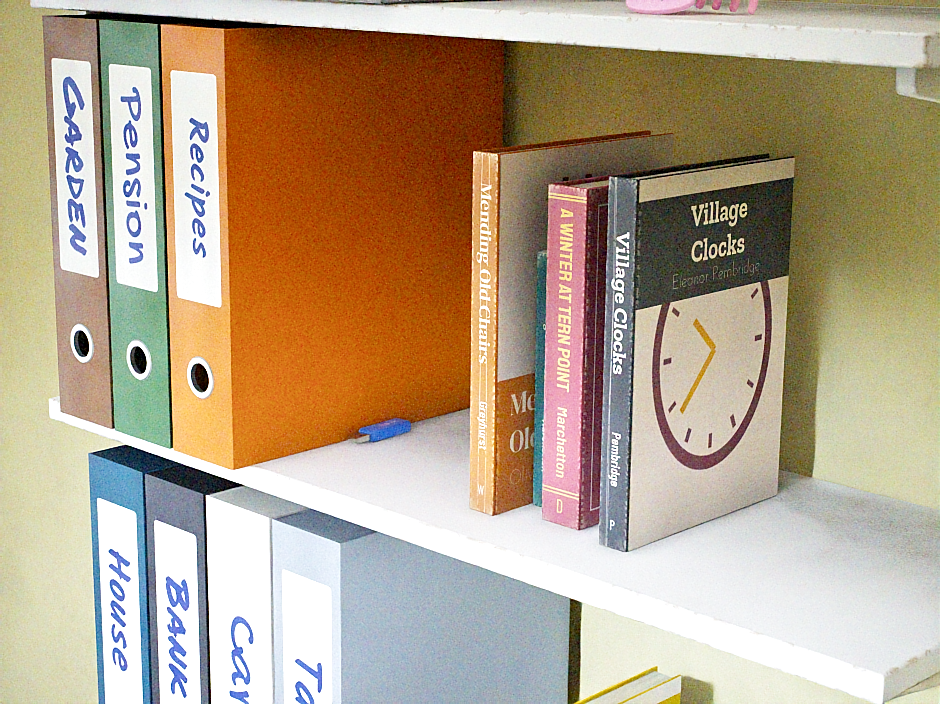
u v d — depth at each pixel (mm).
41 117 1948
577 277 1137
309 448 1346
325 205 1316
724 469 1197
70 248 1396
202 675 1408
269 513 1326
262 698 1357
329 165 1312
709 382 1167
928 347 1228
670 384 1136
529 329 1194
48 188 1961
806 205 1279
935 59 881
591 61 1396
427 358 1423
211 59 1235
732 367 1184
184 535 1394
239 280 1269
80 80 1350
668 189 1100
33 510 2094
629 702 1297
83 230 1379
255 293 1281
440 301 1423
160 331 1330
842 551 1140
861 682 961
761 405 1217
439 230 1408
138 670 1472
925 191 1210
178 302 1308
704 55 1320
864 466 1280
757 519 1200
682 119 1343
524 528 1177
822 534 1171
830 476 1302
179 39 1257
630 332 1099
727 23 953
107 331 1379
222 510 1354
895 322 1243
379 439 1370
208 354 1293
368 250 1356
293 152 1285
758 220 1177
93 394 1407
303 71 1279
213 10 1253
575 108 1415
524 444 1211
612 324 1109
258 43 1245
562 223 1139
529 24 1050
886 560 1124
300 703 1325
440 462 1320
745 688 1389
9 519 2136
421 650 1344
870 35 893
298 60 1274
